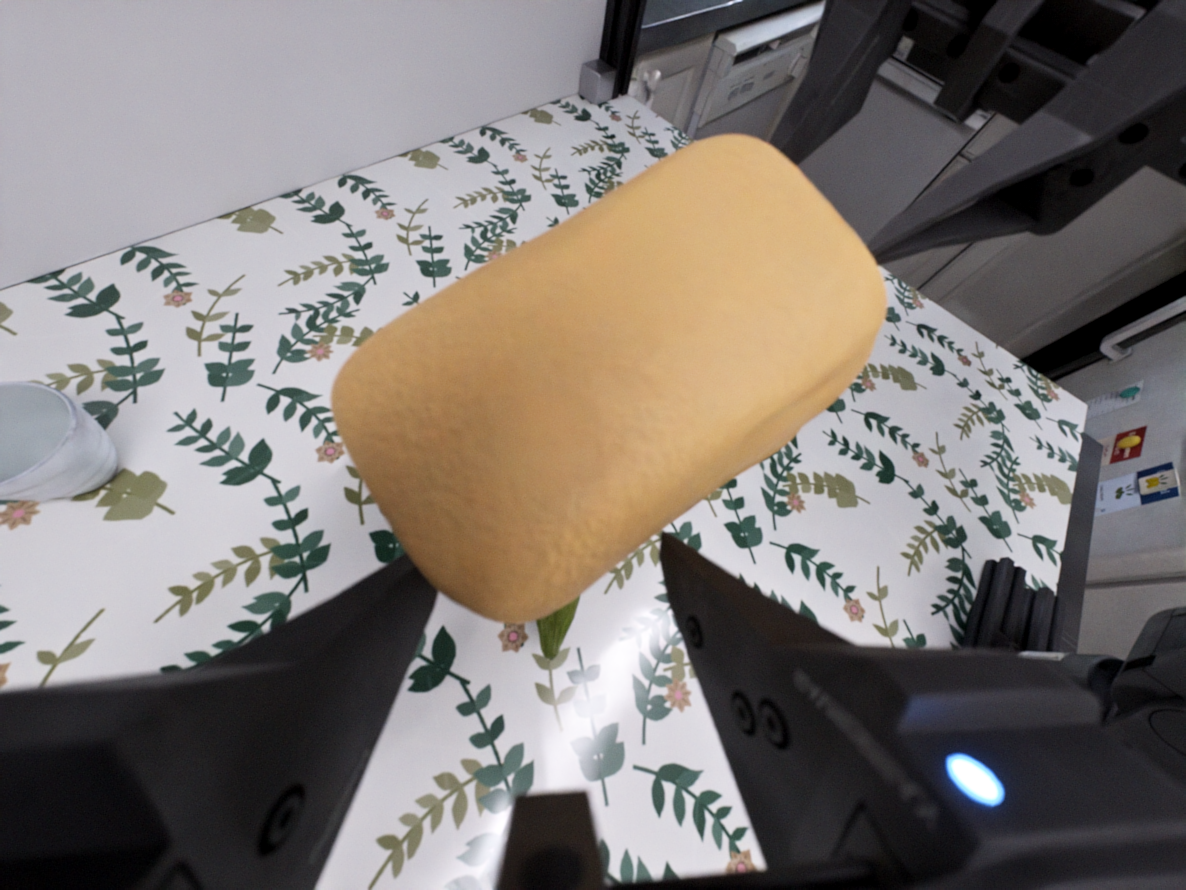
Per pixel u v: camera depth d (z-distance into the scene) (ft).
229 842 0.170
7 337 0.954
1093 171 0.409
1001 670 0.166
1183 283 4.395
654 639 0.942
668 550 0.385
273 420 0.990
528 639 0.890
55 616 0.756
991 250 4.441
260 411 0.993
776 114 4.832
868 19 0.422
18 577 0.770
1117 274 3.994
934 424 1.440
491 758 0.788
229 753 0.167
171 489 0.882
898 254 0.452
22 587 0.765
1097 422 2.866
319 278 1.197
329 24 1.125
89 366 0.961
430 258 1.316
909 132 4.195
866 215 4.870
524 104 1.770
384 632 0.280
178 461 0.909
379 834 0.713
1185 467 2.177
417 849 0.714
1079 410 1.639
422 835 0.723
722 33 2.919
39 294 1.013
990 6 0.432
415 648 0.329
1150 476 2.278
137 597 0.791
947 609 1.127
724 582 0.307
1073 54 0.431
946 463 1.369
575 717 0.845
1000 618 1.071
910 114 4.110
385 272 1.255
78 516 0.829
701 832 0.803
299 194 1.325
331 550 0.891
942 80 0.495
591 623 0.930
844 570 1.117
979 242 4.464
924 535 1.222
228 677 0.164
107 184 1.013
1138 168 0.384
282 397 1.019
